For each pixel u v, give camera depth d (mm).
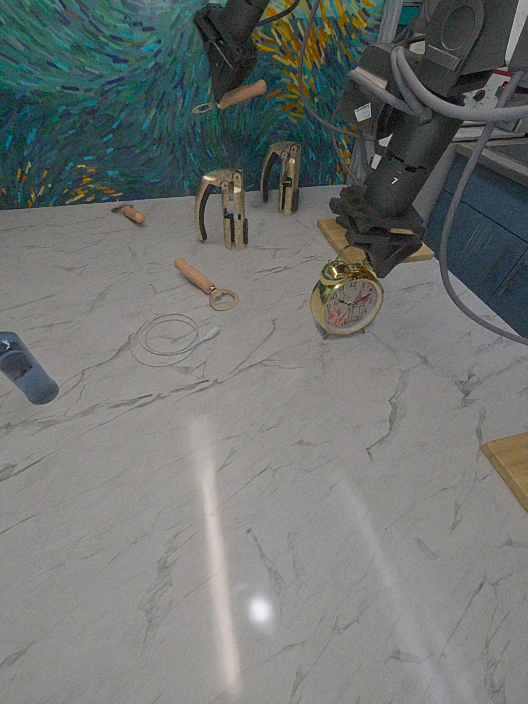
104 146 781
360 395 465
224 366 497
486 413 449
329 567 324
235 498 367
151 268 670
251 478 382
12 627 289
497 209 1274
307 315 580
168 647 282
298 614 299
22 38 622
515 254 1236
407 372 496
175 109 759
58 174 801
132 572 318
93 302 593
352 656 280
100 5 614
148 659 277
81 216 818
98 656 277
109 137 770
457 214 1459
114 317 567
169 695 263
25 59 643
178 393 461
